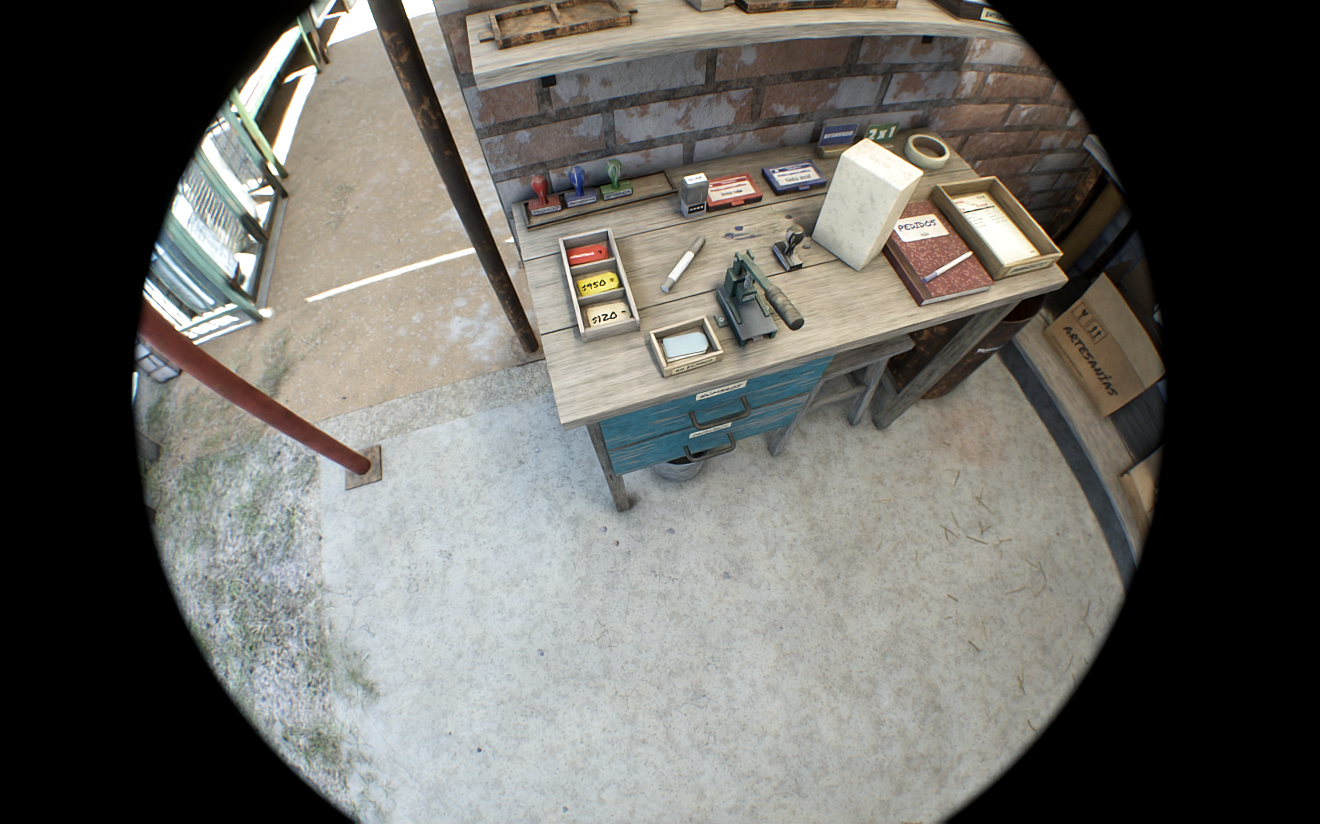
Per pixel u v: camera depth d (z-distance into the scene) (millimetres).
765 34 532
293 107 2573
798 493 1382
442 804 1011
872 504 1361
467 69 635
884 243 760
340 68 2780
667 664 1177
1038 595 1210
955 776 1003
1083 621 1158
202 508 1374
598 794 1033
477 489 1406
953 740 1051
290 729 1069
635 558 1305
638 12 546
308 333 1701
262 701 1101
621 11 523
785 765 1054
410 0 3336
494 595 1262
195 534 1325
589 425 758
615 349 709
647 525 1347
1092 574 1221
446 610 1243
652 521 1352
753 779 1042
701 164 911
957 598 1224
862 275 770
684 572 1285
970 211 833
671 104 789
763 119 874
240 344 1689
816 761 1055
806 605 1236
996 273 750
